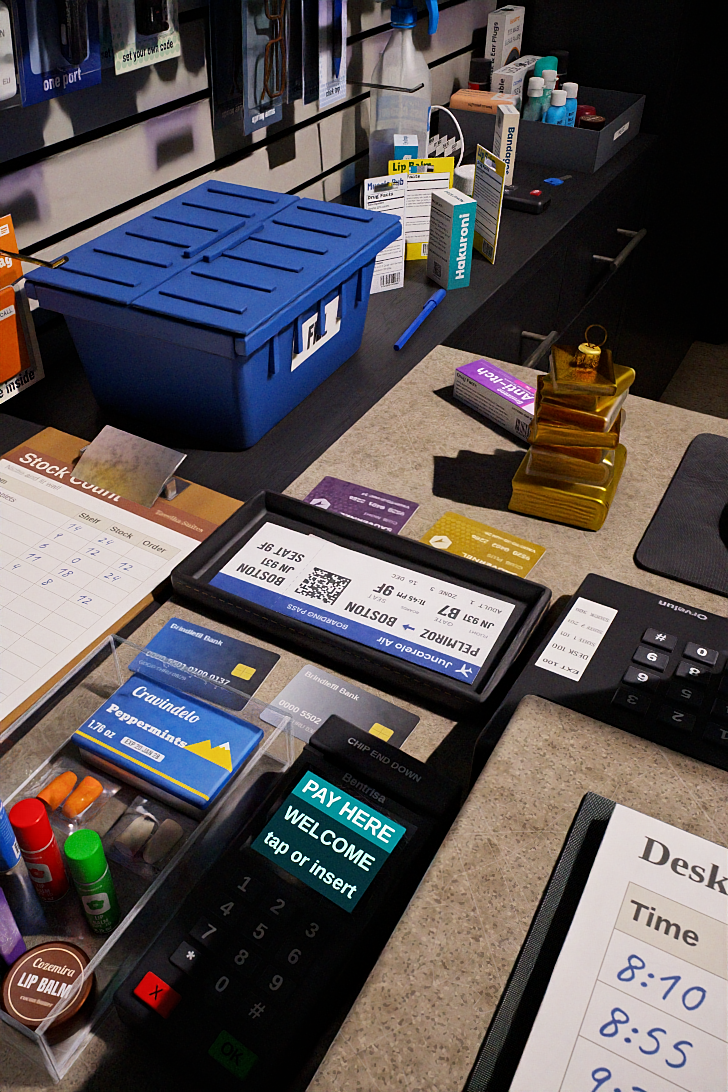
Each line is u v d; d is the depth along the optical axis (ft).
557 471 2.362
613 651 1.845
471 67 4.857
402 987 0.786
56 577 2.212
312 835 1.495
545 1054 0.713
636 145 4.978
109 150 2.959
